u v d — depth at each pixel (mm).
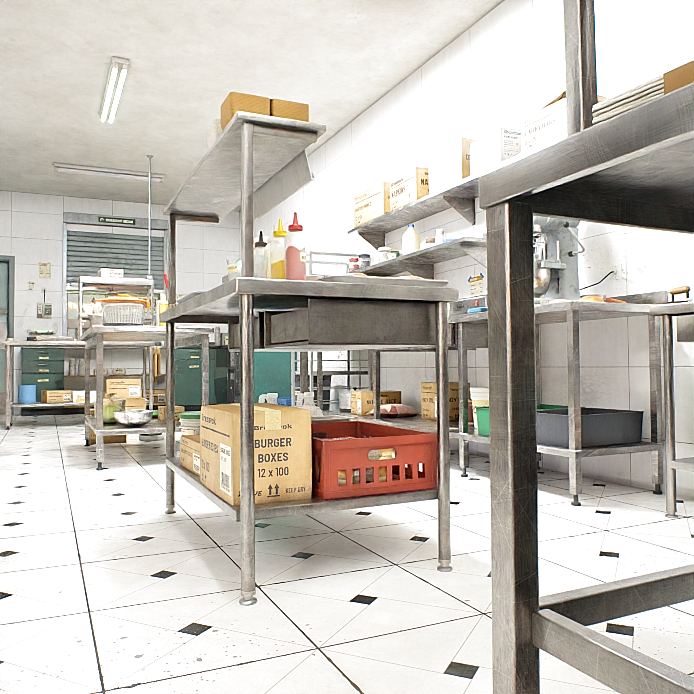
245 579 1694
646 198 897
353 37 4660
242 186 1749
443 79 4839
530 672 745
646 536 2312
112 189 8605
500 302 761
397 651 1408
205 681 1278
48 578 1908
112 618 1602
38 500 3035
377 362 4549
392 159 5550
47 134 6529
